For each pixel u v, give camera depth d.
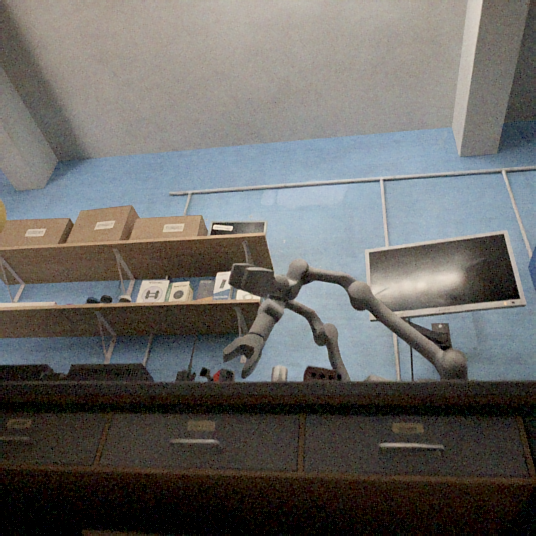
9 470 1.249
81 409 1.310
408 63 2.712
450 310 1.707
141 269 2.538
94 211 2.613
